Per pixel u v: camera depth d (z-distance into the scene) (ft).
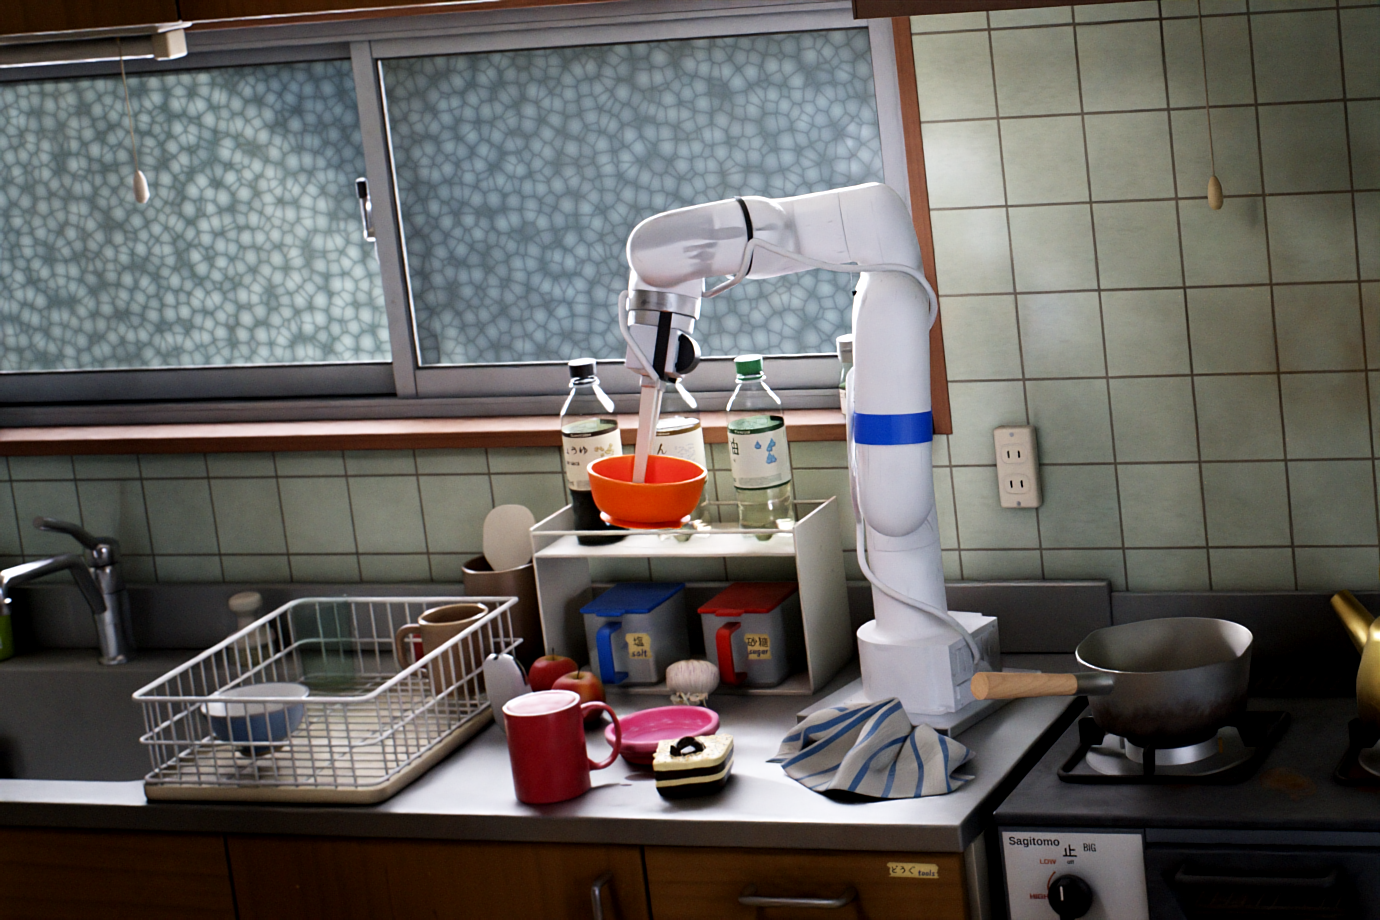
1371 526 11.324
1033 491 11.614
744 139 11.987
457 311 12.504
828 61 11.821
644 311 10.802
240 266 12.885
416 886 10.698
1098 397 11.526
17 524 13.052
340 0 10.740
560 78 12.159
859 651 11.196
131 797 11.024
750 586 11.816
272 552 12.709
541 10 12.035
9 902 11.231
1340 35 10.982
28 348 13.277
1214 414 11.409
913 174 11.547
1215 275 11.298
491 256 12.408
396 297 12.519
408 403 12.567
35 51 11.717
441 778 10.934
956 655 11.009
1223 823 9.868
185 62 12.716
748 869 10.303
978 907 10.159
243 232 12.847
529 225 12.331
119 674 12.677
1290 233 11.184
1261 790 10.068
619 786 10.681
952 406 11.702
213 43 12.486
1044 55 11.312
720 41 11.932
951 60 11.419
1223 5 11.081
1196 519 11.514
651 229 10.672
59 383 13.220
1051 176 11.400
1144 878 10.001
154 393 13.090
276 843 10.831
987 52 11.372
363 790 10.699
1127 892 10.028
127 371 13.134
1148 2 11.159
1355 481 11.306
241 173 12.792
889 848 10.097
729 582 12.090
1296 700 10.928
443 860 10.644
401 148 12.425
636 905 10.457
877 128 11.820
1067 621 11.680
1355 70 10.992
